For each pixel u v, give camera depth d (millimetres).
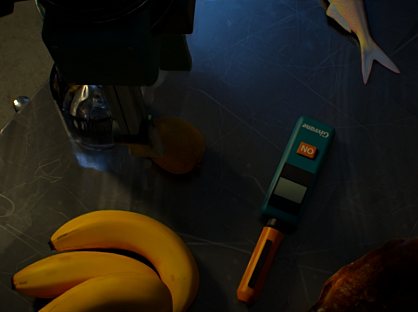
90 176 976
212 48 1021
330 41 1027
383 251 843
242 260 953
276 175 959
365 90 1011
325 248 959
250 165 983
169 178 977
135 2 631
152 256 921
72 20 637
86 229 919
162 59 863
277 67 1016
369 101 1007
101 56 657
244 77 1012
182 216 965
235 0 1039
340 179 981
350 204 973
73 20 637
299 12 1036
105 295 869
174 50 846
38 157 981
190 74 1011
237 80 1011
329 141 970
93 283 876
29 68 1954
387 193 977
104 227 920
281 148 989
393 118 1002
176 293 914
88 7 621
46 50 1966
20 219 961
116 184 974
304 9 1037
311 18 1034
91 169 978
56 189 971
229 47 1022
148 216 965
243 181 978
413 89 1012
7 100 1932
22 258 949
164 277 917
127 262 912
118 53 651
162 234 922
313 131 972
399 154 990
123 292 866
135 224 922
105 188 972
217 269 950
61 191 970
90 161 981
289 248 958
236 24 1030
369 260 839
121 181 975
